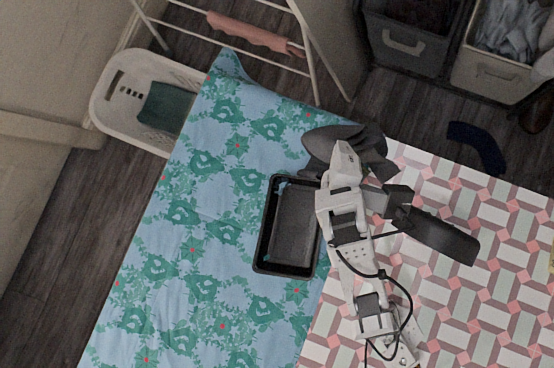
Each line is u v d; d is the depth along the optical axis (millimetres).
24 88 1399
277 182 888
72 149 1815
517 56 1361
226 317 870
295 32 1866
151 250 889
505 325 860
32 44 1373
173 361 861
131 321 872
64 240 1766
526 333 857
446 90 1715
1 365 1709
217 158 912
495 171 1768
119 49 1722
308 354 859
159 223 895
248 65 1850
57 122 1551
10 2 1263
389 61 1713
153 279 882
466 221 887
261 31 1422
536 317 861
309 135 887
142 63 1689
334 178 616
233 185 904
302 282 876
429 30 1494
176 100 1810
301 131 916
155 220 895
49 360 1707
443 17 1587
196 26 1876
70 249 1761
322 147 794
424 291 870
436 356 854
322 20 1096
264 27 1871
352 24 1395
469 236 756
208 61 1855
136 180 1793
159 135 1747
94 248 1760
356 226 574
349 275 607
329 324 866
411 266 877
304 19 975
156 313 873
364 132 894
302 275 850
